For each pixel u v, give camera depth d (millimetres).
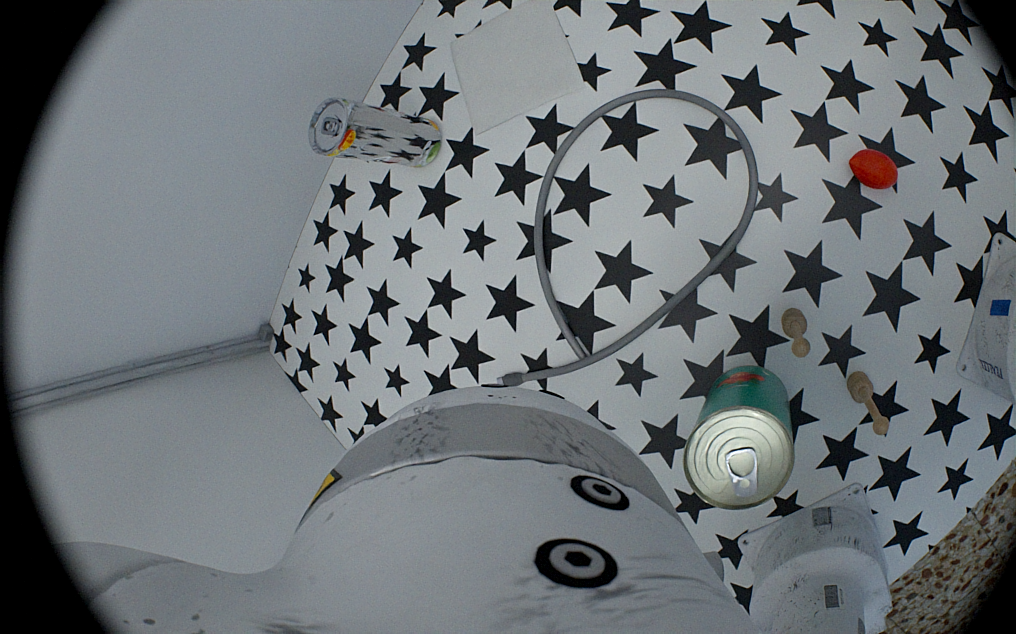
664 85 370
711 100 356
